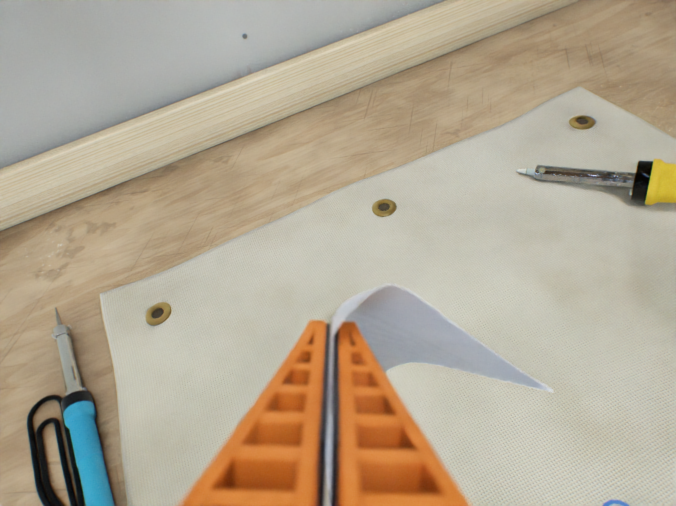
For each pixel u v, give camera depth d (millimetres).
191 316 471
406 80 688
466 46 722
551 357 383
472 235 479
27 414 431
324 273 479
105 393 431
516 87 631
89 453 374
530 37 707
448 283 445
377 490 64
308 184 574
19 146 578
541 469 332
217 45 596
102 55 551
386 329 138
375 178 559
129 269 531
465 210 502
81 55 542
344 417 73
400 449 66
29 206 609
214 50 598
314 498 56
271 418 73
